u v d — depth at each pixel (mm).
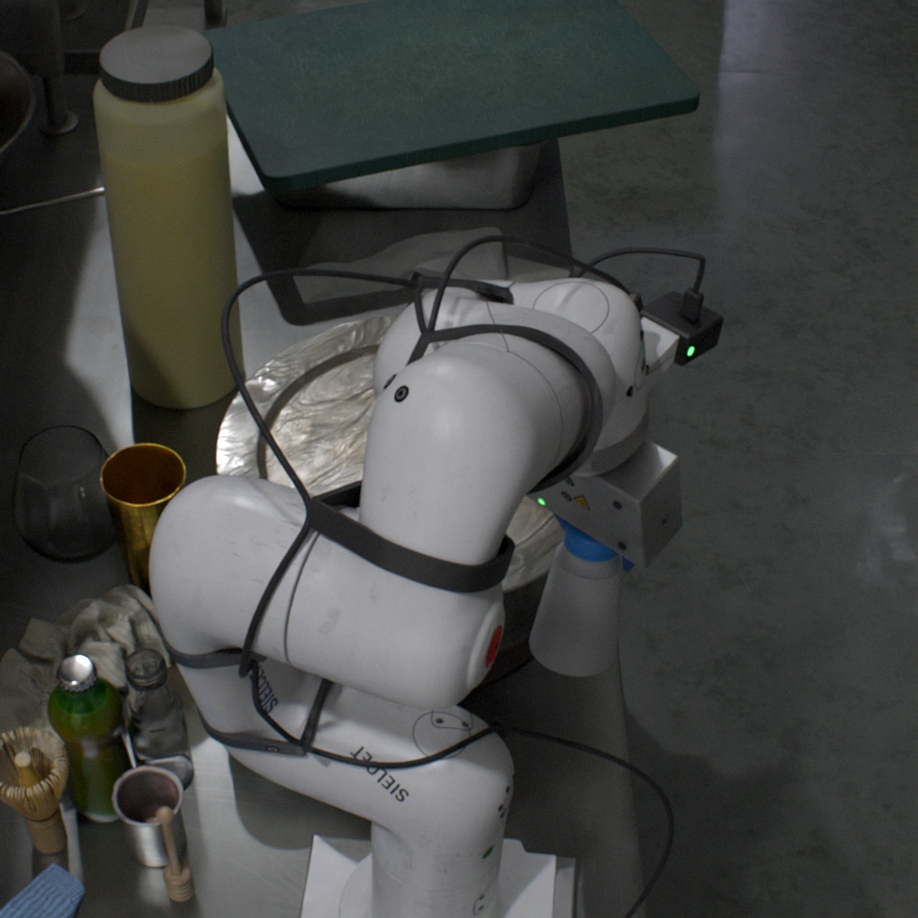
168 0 3751
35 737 1103
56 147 1798
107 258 1651
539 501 1060
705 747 2240
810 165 3316
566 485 1015
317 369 1304
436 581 699
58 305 1594
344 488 751
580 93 1686
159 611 770
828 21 3774
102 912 1099
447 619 706
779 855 2106
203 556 736
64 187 1741
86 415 1478
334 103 1658
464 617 710
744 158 3325
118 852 1138
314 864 1129
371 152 1594
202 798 1177
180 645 787
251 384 1285
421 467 695
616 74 1717
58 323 1573
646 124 3406
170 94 1271
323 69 1707
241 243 1675
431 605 704
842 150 3362
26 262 1643
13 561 1343
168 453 1254
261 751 894
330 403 1280
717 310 2956
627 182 3246
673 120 3421
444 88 1685
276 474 1220
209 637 762
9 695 1233
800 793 2182
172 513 753
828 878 2078
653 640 2383
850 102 3506
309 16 1790
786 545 2530
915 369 2851
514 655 1250
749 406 2767
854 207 3211
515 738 1228
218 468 1215
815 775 2204
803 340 2901
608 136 3366
